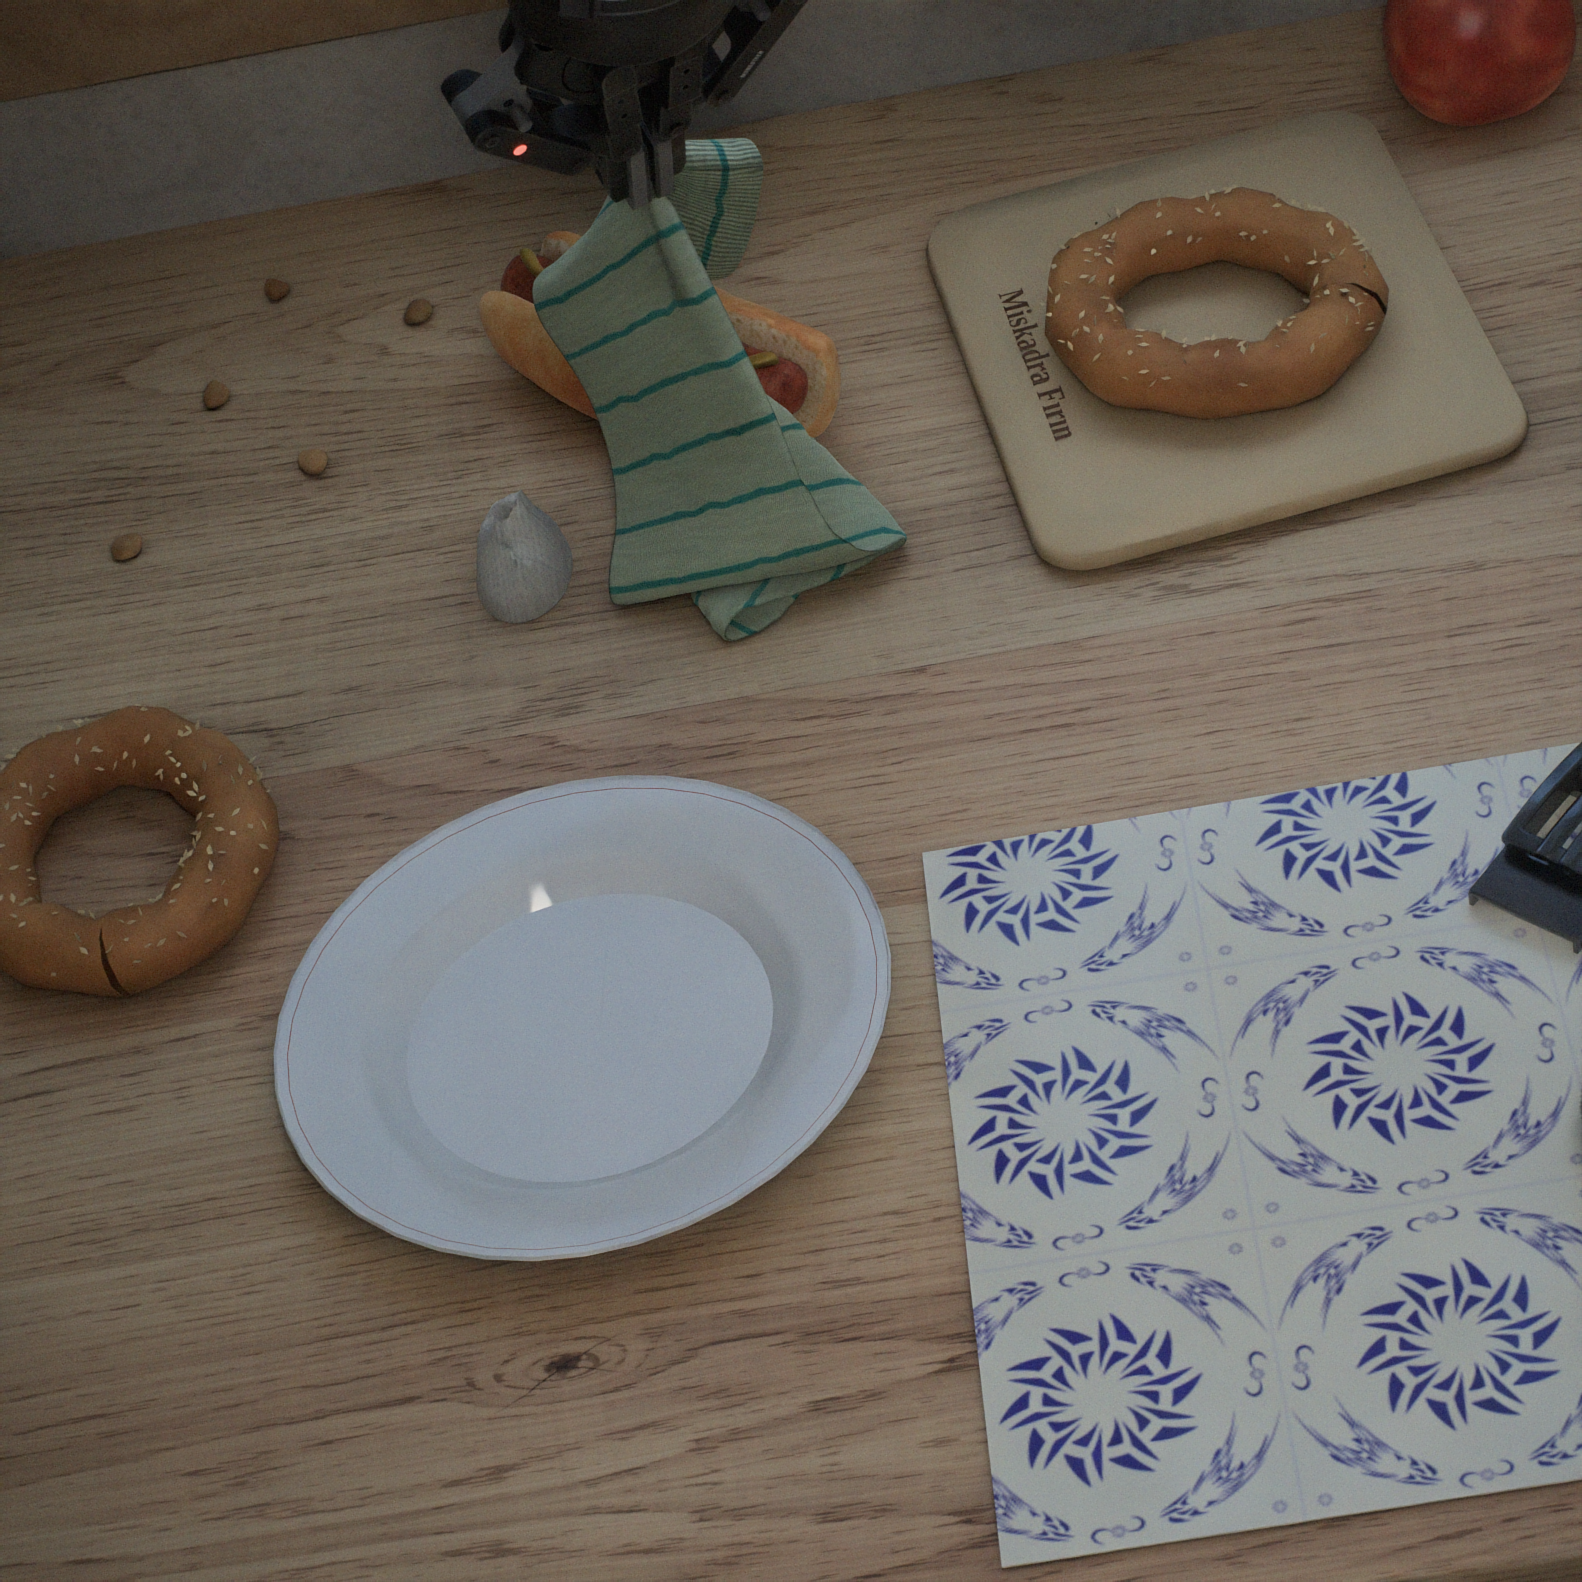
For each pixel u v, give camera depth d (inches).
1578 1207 45.58
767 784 52.74
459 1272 47.89
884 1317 46.30
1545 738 50.84
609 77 49.53
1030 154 61.25
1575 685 51.39
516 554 55.58
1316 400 55.41
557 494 57.62
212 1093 50.63
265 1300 48.12
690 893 51.16
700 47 50.01
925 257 59.94
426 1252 48.20
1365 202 58.25
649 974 50.46
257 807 52.77
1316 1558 43.04
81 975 51.57
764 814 51.33
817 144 62.40
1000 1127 47.89
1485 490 54.24
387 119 63.99
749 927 50.54
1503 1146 46.37
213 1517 46.01
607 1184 47.68
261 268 62.71
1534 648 51.99
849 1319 46.37
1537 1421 43.68
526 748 54.03
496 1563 44.87
